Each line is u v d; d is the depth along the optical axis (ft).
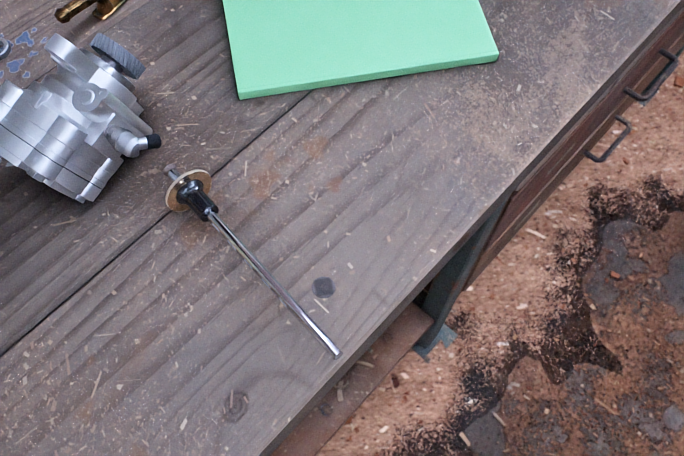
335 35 1.905
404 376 4.282
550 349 4.425
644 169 5.054
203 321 1.559
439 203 1.705
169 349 1.528
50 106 1.497
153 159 1.756
